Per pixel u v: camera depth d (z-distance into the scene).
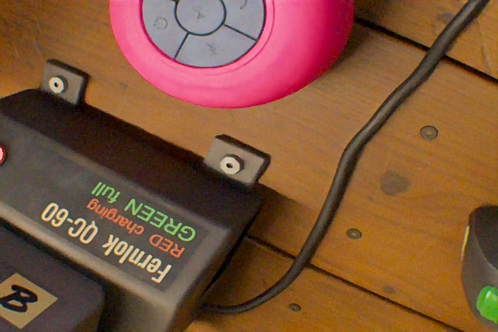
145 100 0.254
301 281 0.271
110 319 0.231
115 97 0.260
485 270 0.171
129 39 0.179
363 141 0.216
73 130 0.250
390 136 0.217
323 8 0.154
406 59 0.199
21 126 0.239
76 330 0.196
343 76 0.212
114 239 0.218
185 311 0.231
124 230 0.220
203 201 0.232
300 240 0.259
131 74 0.250
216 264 0.225
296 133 0.233
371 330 0.270
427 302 0.248
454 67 0.194
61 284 0.211
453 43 0.189
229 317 0.304
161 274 0.213
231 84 0.173
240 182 0.249
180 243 0.217
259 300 0.278
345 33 0.171
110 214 0.222
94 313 0.206
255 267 0.278
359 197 0.236
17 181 0.228
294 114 0.229
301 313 0.282
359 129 0.221
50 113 0.257
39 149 0.233
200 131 0.251
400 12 0.191
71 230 0.220
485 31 0.182
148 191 0.227
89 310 0.204
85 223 0.221
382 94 0.210
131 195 0.225
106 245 0.218
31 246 0.224
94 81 0.260
